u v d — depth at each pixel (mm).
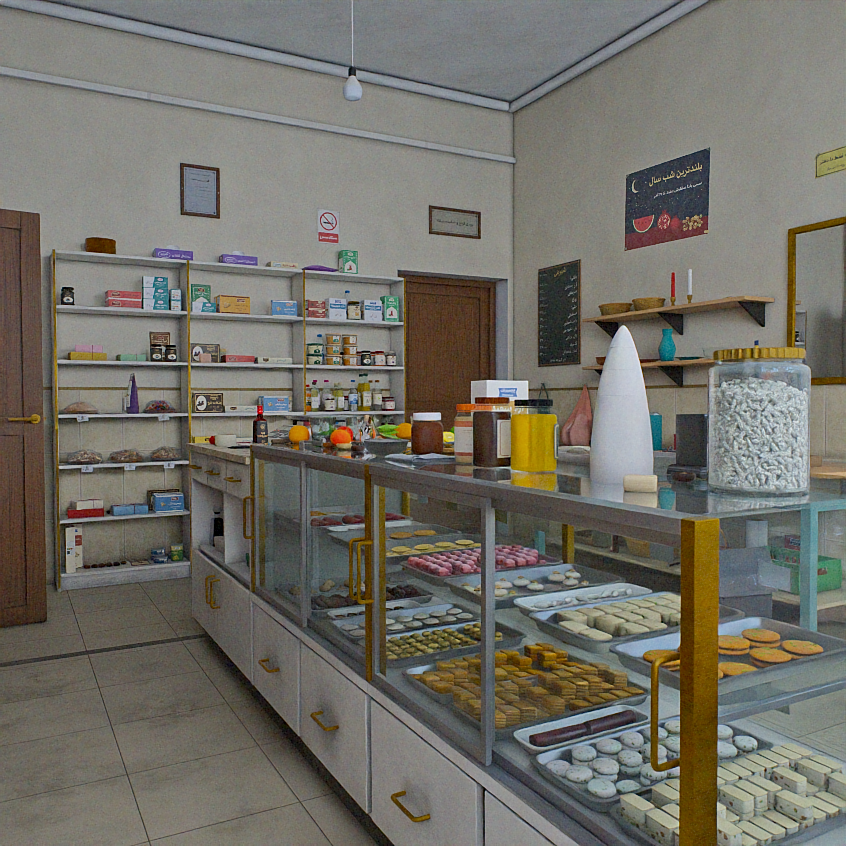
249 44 5182
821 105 3917
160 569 4843
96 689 3001
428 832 1597
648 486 1194
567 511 1183
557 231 5796
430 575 1707
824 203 3912
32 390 3864
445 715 1657
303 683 2263
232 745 2508
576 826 1210
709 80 4532
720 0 4454
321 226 5516
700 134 4597
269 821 2053
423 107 5885
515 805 1319
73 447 4782
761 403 1161
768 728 1597
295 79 5402
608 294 5319
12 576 3842
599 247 5391
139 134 4923
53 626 3847
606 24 4924
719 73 4469
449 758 1515
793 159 4060
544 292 5927
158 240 4993
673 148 4783
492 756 1429
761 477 1156
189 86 5063
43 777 2298
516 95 6064
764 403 1152
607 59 5289
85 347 4640
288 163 5392
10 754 2449
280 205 5372
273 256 5356
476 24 4918
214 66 5136
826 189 3901
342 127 5534
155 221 4981
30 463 3865
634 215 5086
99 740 2549
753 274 4289
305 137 5446
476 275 6145
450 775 1513
